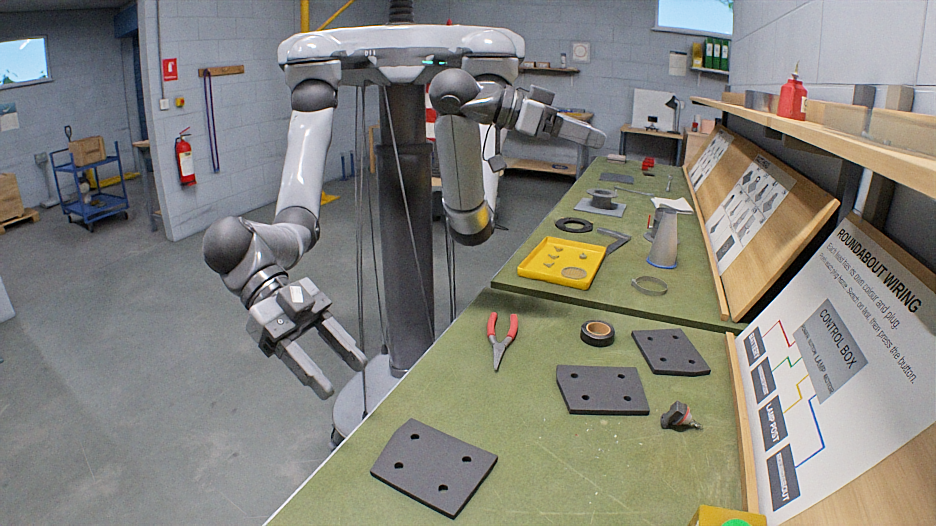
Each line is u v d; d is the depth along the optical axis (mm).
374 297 2623
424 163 1237
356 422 1300
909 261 347
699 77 4349
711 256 1008
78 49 5123
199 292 2623
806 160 831
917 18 361
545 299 850
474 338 727
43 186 5123
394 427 534
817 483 314
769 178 942
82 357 1847
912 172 194
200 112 3470
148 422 1508
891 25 428
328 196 4689
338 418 1317
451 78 592
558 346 702
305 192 839
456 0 5299
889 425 269
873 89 493
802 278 575
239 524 1147
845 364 378
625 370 620
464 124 634
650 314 797
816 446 349
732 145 1475
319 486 437
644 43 4546
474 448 489
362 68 976
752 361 588
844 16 587
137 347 1998
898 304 337
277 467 1399
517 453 493
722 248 1014
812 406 394
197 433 1500
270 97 4218
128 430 1443
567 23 4844
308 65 902
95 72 5540
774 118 541
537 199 4615
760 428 466
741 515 313
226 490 1267
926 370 259
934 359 255
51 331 2033
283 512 398
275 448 1485
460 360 670
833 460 313
